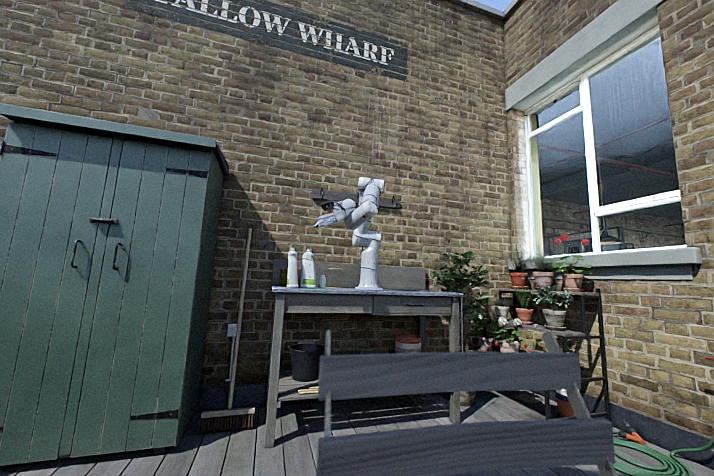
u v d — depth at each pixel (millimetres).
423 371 416
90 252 1497
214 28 2346
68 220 1486
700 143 1712
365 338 2404
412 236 2659
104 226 1530
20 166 1455
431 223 2735
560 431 395
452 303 2069
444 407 2210
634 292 1959
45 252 1442
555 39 2696
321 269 2328
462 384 428
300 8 2606
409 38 2932
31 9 1987
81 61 2040
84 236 1498
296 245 2327
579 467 1527
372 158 2636
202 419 1731
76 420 1402
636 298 1946
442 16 3099
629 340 1965
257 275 2210
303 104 2501
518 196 3024
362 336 2397
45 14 2007
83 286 1471
